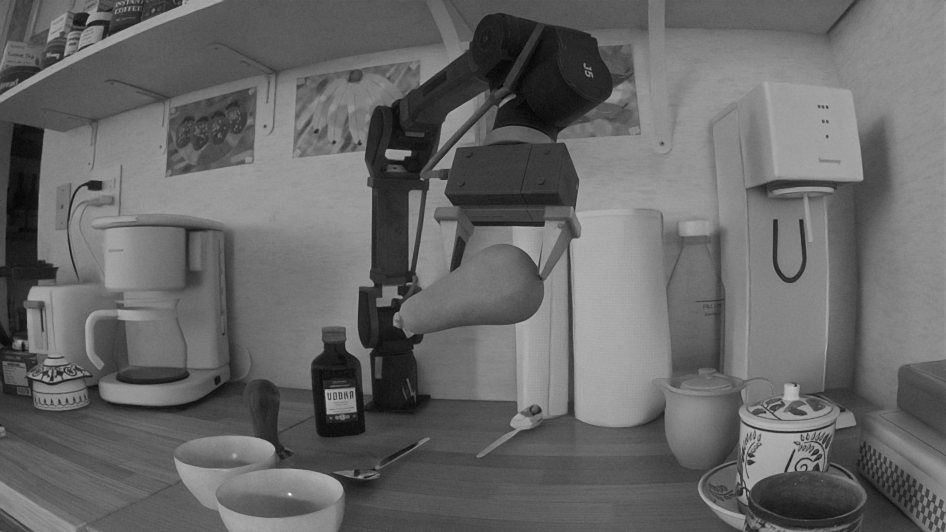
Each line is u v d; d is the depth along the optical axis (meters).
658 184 0.808
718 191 0.755
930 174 0.488
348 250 0.916
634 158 0.816
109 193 1.049
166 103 1.012
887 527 0.301
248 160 0.958
